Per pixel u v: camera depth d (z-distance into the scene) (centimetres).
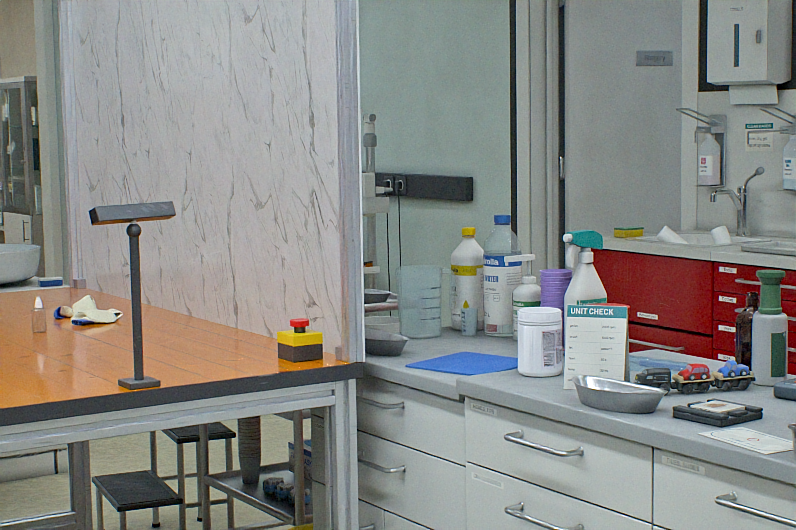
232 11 318.7
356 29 275.2
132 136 372.2
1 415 243.6
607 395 230.1
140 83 365.3
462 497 270.2
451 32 664.3
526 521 250.4
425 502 281.1
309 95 292.3
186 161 345.2
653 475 222.7
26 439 247.4
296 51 295.5
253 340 310.8
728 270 455.4
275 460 563.2
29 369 279.9
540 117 622.3
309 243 296.9
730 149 522.3
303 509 369.9
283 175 304.2
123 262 383.9
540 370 260.3
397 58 704.0
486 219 652.2
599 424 229.2
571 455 234.8
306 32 291.4
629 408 228.8
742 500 206.6
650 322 487.1
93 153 396.6
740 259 449.2
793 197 499.1
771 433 213.8
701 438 211.3
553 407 238.8
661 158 648.4
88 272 406.7
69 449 414.0
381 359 293.6
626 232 509.5
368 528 297.4
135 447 588.9
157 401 259.1
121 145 379.0
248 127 316.3
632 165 641.4
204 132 335.5
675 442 214.8
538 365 260.3
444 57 670.5
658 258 481.4
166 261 359.7
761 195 511.4
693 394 243.4
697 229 538.9
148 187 365.9
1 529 401.4
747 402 236.2
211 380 265.3
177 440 436.8
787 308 436.1
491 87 641.7
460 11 657.1
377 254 733.1
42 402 247.6
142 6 360.6
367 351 299.8
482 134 649.9
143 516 488.0
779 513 200.8
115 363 285.0
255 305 319.8
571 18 619.5
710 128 519.5
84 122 400.6
